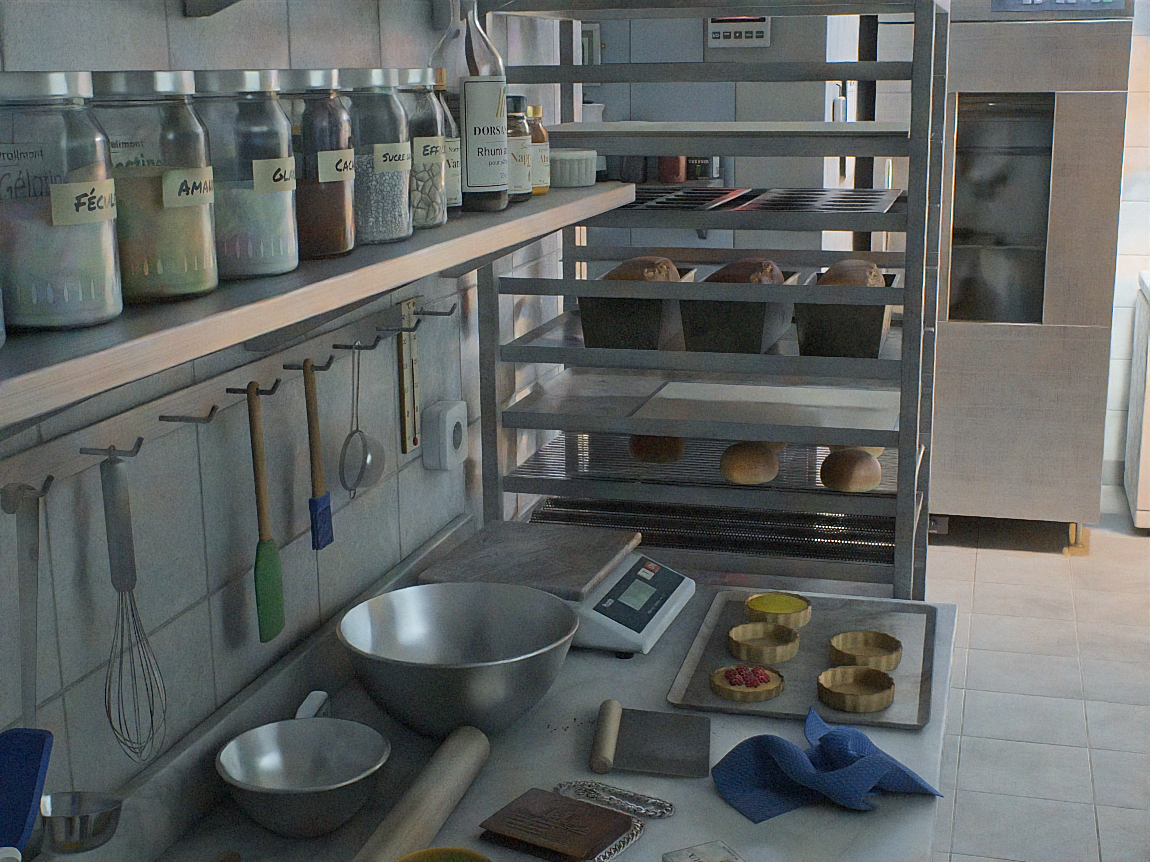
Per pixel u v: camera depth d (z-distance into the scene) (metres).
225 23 1.516
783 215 2.075
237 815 1.511
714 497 2.190
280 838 1.465
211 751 1.516
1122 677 4.137
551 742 1.666
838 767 1.569
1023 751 3.700
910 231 2.010
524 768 1.605
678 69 2.069
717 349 2.215
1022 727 3.834
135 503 1.401
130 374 0.887
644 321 2.236
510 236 1.549
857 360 2.092
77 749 1.331
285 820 1.423
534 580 1.916
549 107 2.582
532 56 2.477
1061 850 3.233
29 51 1.217
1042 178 5.715
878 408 2.319
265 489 1.553
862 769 1.493
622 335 2.252
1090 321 4.966
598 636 1.887
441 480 2.169
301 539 1.741
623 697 1.783
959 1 4.870
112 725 1.341
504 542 2.071
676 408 2.335
